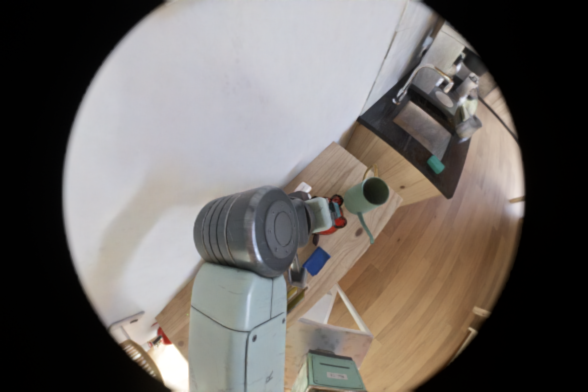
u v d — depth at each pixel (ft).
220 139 0.648
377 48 0.973
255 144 0.881
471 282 3.432
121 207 0.427
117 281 0.584
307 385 0.878
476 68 1.107
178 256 1.059
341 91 1.166
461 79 2.153
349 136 2.731
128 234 0.522
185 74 0.338
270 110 0.755
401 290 3.790
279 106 0.782
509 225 3.699
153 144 0.410
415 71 1.540
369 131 2.248
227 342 0.183
